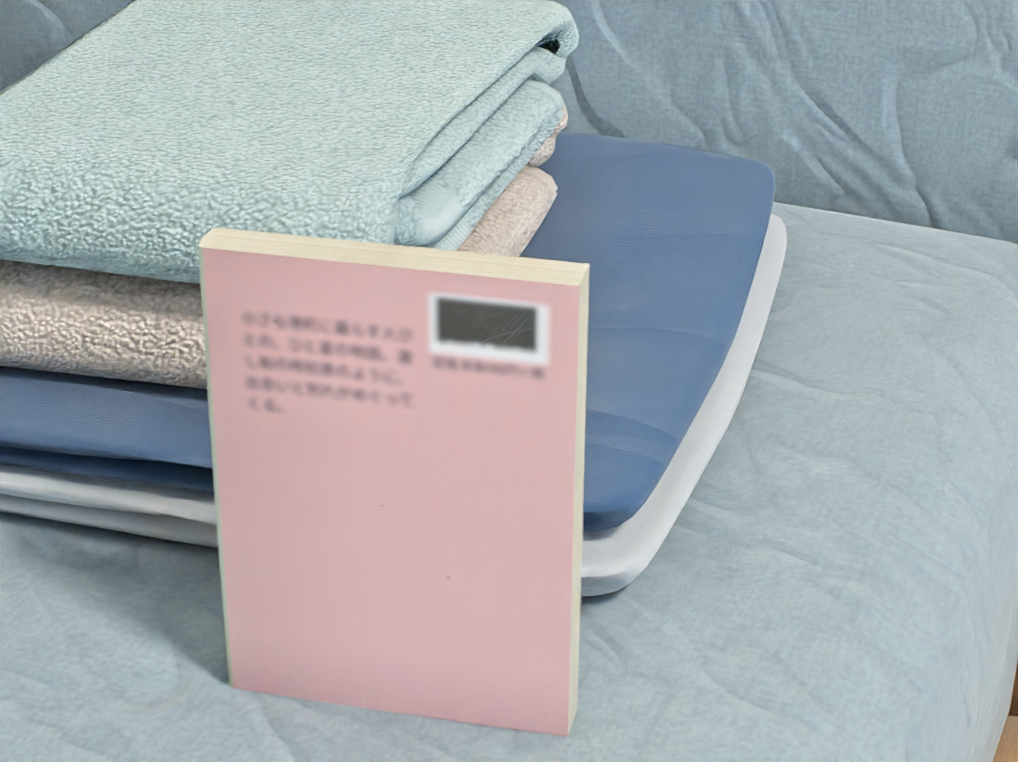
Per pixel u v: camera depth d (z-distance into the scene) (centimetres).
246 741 64.9
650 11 102.7
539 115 81.7
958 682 72.4
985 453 81.7
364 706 66.4
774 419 81.9
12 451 73.9
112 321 73.9
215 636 69.6
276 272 60.0
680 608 71.1
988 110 98.8
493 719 65.5
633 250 85.3
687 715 66.2
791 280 92.1
